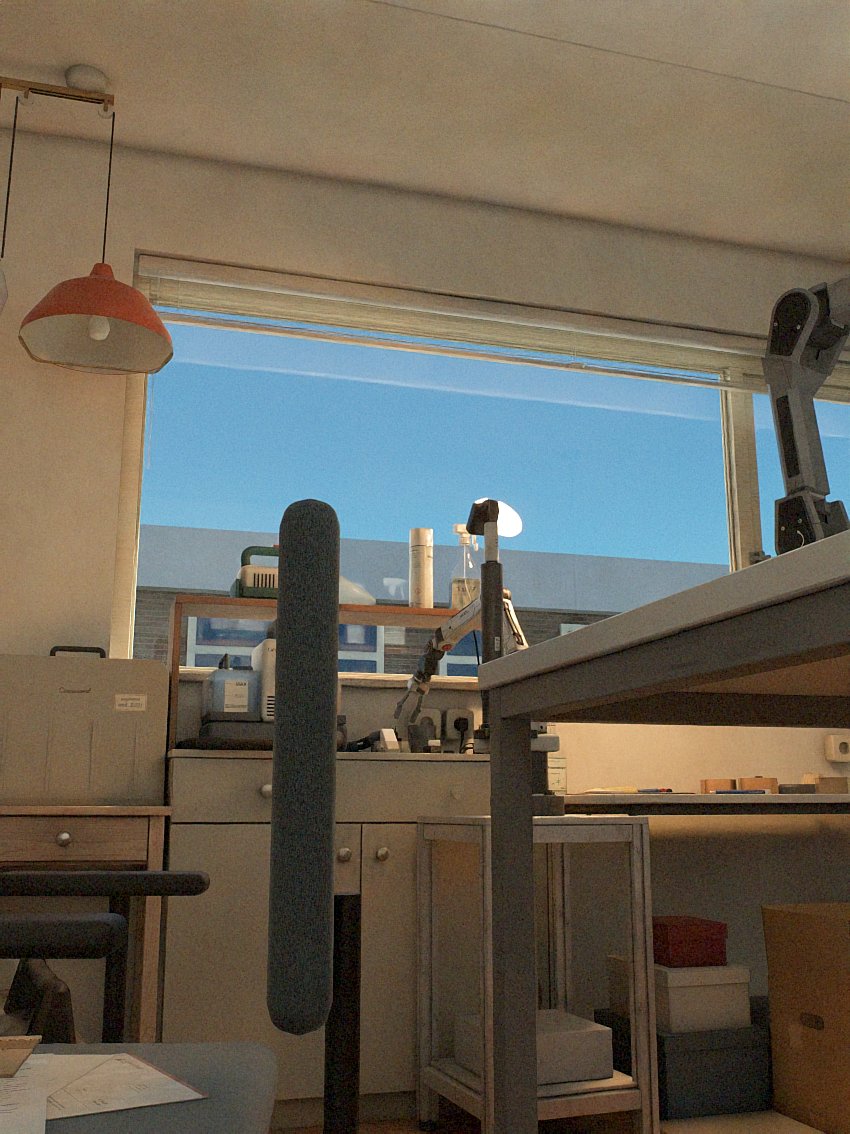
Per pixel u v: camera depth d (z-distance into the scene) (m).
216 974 2.505
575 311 3.630
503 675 1.174
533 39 2.809
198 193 3.304
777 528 1.334
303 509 0.902
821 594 0.676
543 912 3.167
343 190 3.446
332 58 2.882
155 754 2.669
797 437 1.349
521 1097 1.128
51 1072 1.045
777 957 2.567
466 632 2.897
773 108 3.084
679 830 3.339
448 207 3.542
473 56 2.874
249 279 3.323
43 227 3.147
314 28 2.769
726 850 3.371
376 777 2.701
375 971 2.608
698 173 3.407
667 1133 2.360
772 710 1.301
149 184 3.265
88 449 3.058
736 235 3.778
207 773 2.588
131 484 3.244
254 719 2.740
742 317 3.788
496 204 3.588
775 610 0.722
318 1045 2.537
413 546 3.055
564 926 2.718
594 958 3.183
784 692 1.285
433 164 3.363
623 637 0.909
